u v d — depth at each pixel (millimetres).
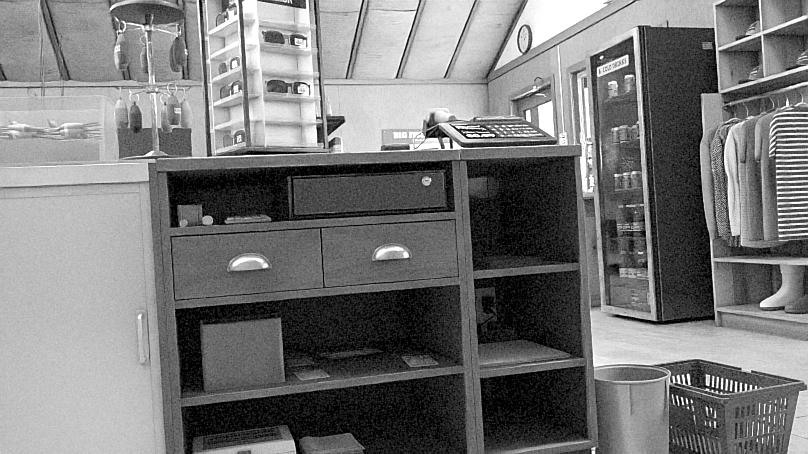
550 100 7354
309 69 2053
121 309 1662
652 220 4564
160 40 7101
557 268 1942
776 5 4095
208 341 1755
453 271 1852
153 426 1675
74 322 1635
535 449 1904
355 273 1784
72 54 7072
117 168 1642
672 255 4594
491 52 8203
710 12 4893
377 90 8323
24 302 1608
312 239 1758
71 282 1635
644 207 4587
